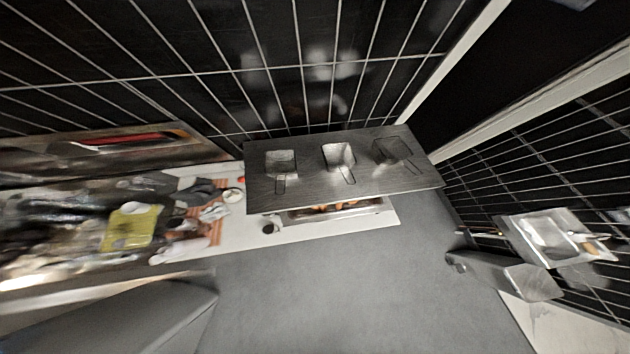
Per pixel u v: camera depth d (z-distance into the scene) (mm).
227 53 383
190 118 572
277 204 415
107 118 516
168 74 410
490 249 1458
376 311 1412
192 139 930
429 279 1525
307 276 1528
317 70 464
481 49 1083
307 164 472
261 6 311
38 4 267
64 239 866
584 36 719
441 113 1499
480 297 1464
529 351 1303
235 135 714
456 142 1483
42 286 1475
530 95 957
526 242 915
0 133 510
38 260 673
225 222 914
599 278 897
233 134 705
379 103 650
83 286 1477
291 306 1423
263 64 423
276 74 456
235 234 885
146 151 889
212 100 510
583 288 964
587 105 806
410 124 1934
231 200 952
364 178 452
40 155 806
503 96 1042
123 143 873
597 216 855
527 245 913
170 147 902
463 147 1430
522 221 1073
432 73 535
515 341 1330
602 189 821
